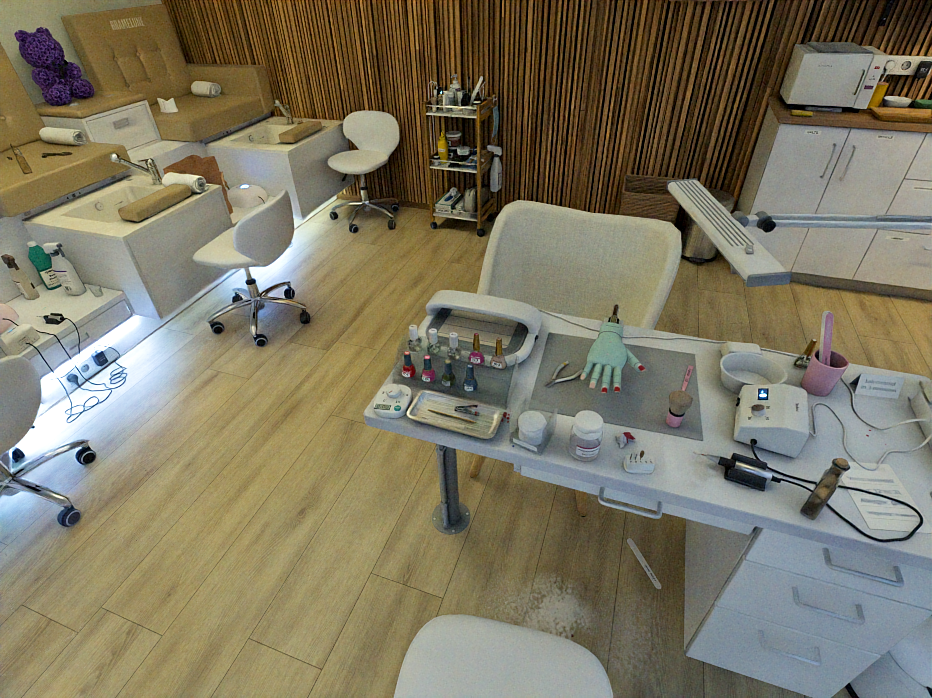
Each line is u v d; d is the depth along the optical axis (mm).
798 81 2398
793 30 2547
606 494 1037
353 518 1773
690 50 2744
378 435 2076
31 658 1438
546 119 3210
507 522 1742
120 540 1729
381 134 3565
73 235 2341
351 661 1412
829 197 2536
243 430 2120
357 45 3331
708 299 2792
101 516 1807
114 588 1596
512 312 1236
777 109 2498
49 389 2247
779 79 2684
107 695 1360
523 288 1813
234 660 1421
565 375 1191
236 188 3262
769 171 2559
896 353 2383
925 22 2365
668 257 1513
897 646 1168
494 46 3077
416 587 1573
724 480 948
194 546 1704
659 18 2712
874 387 1104
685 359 1224
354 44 3337
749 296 2804
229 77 3635
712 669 1368
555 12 2857
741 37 2633
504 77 3143
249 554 1676
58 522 1756
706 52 2722
